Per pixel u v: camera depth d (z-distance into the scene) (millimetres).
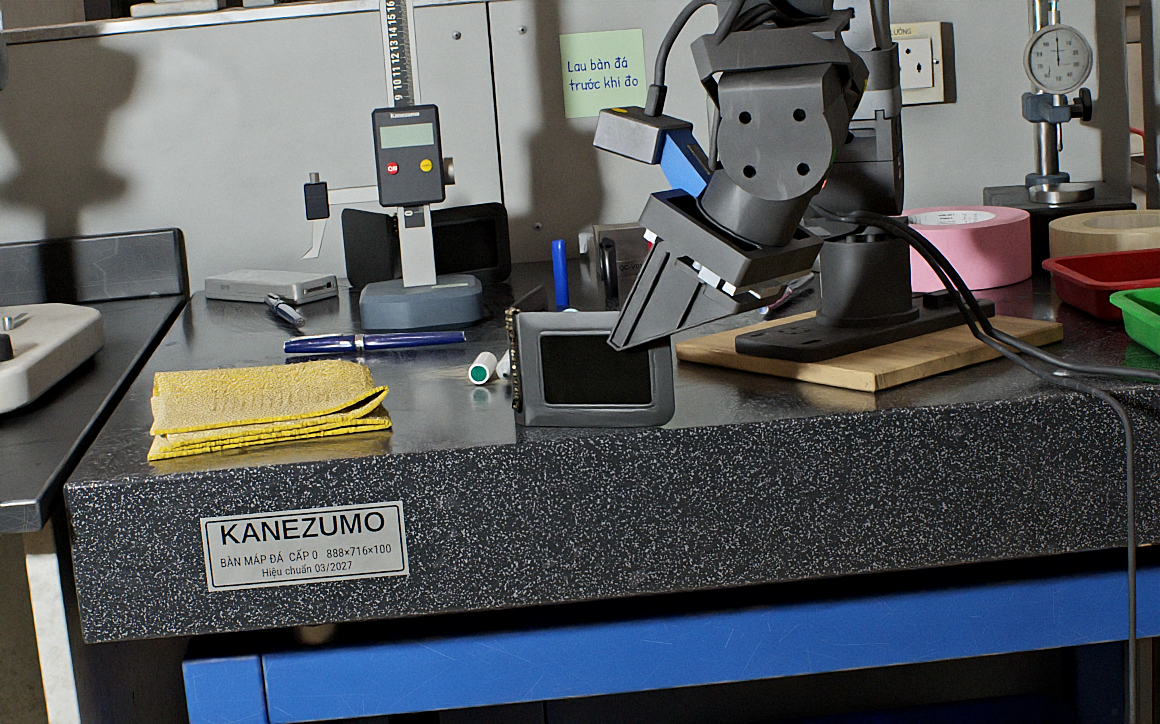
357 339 1565
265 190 1923
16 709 1965
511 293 1778
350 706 1325
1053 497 1277
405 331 1628
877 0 1343
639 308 1235
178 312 1875
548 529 1257
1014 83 1955
